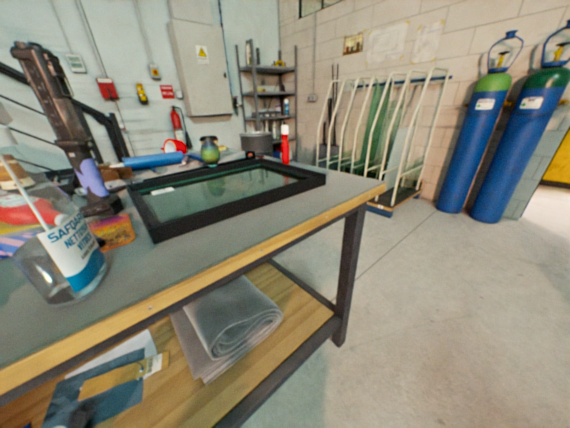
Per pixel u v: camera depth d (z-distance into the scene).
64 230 0.274
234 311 0.812
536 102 1.608
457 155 2.062
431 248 1.763
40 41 2.002
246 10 3.021
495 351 1.038
